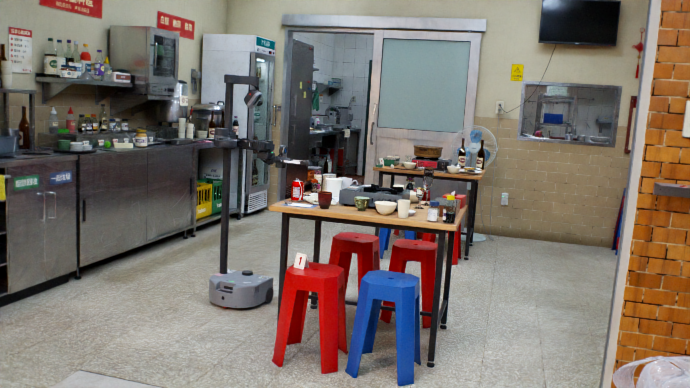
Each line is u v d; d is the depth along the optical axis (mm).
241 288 3684
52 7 4367
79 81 4344
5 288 3487
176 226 5271
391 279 2947
